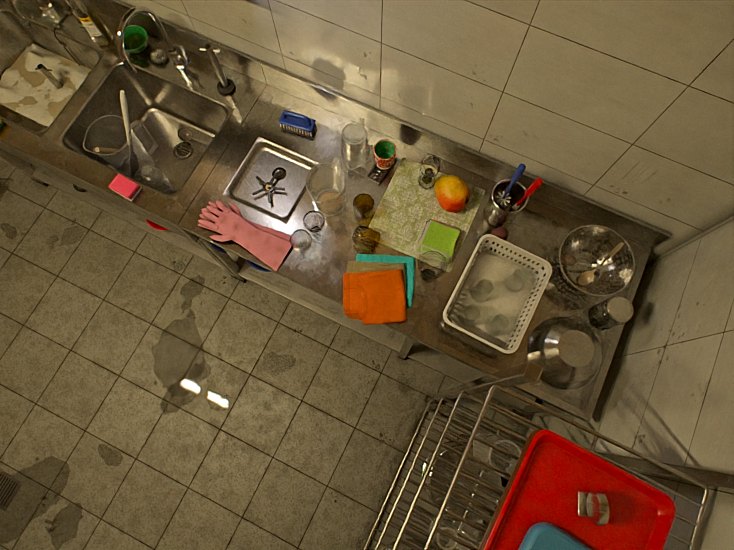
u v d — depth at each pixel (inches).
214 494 89.65
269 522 88.39
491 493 75.05
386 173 71.65
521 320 64.37
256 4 61.00
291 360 96.14
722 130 46.58
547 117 55.67
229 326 97.98
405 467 90.75
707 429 43.82
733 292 49.38
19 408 93.77
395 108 67.52
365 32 56.66
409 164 72.45
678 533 41.41
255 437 92.31
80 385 94.92
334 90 70.34
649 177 56.91
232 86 75.58
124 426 92.87
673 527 42.32
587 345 61.07
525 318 63.38
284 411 93.58
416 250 68.62
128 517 88.63
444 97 60.70
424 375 95.37
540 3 43.26
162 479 90.35
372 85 65.15
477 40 50.23
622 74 46.02
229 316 98.53
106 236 103.17
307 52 65.13
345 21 56.52
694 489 41.95
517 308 66.58
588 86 49.09
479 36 49.65
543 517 36.82
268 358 96.25
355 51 60.47
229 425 92.90
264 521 88.43
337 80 67.78
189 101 79.44
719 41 39.14
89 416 93.37
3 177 106.87
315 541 87.55
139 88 83.05
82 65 86.37
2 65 84.92
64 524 88.31
